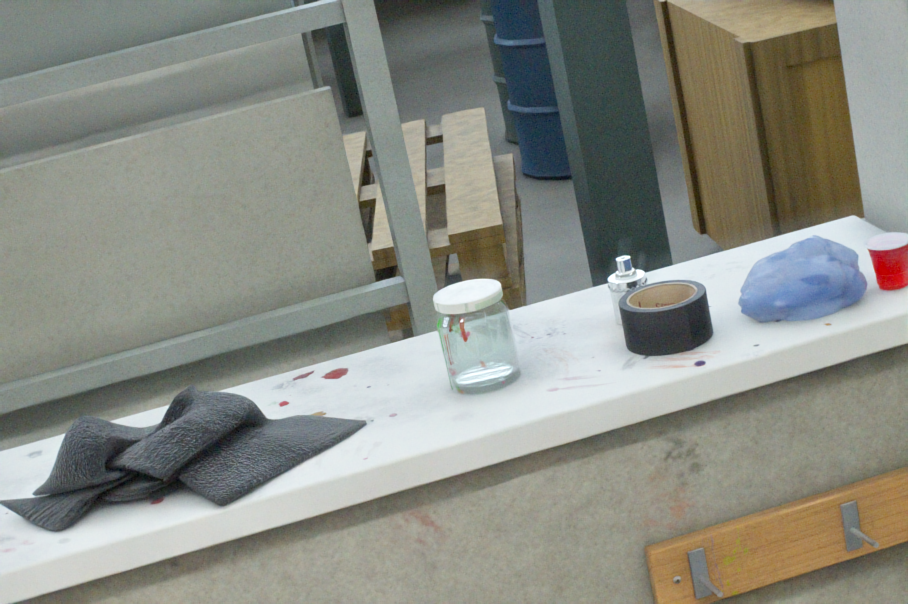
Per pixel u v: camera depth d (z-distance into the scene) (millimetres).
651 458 1827
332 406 1912
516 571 1825
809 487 1879
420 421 1820
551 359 1910
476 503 1795
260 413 1847
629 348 1883
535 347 1955
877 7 1947
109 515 1755
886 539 1897
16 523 1784
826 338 1815
